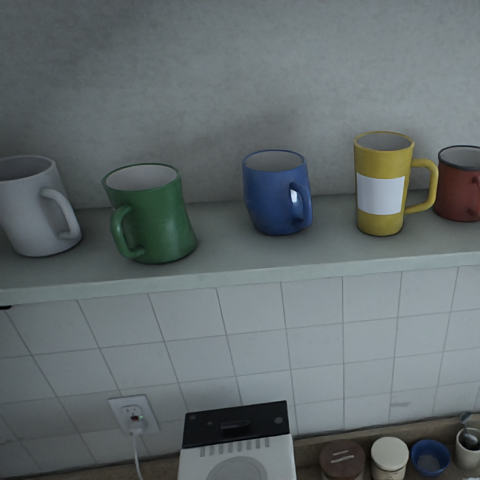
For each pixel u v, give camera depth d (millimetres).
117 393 910
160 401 946
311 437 1125
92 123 611
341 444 1057
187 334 853
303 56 609
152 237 548
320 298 859
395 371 1027
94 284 541
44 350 814
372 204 607
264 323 871
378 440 1093
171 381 918
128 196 512
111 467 1024
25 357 816
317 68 621
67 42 552
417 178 750
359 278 848
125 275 553
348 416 1095
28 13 529
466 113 698
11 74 561
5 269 554
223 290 808
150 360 874
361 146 568
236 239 623
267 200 588
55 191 528
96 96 592
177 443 1038
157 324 826
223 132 649
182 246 574
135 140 634
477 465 1146
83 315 785
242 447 820
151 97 605
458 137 720
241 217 670
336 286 849
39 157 566
